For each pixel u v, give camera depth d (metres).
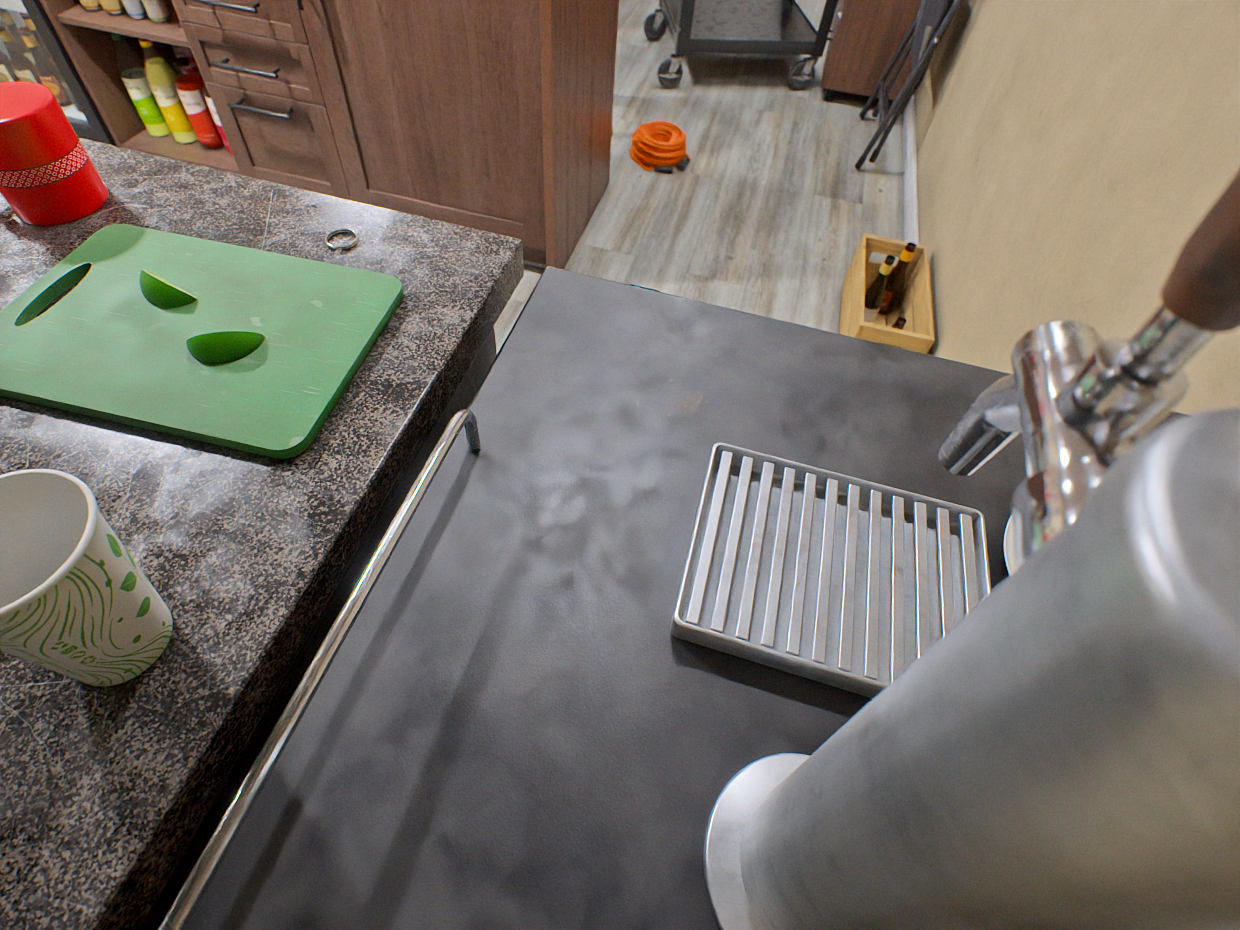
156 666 0.371
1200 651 0.093
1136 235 0.944
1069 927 0.147
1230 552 0.099
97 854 0.315
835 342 0.603
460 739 0.376
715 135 2.688
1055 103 1.339
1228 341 0.722
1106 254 1.010
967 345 1.487
